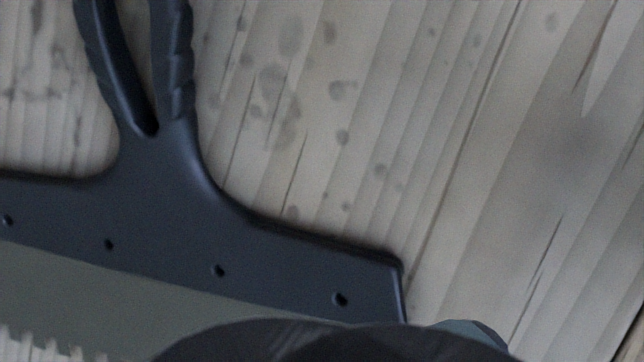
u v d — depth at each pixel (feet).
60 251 1.856
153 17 1.545
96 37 1.601
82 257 1.840
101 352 1.942
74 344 1.963
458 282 1.605
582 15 1.382
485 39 1.449
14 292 1.977
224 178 1.710
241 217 1.682
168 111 1.621
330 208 1.649
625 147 1.424
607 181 1.451
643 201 1.441
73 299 1.919
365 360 0.208
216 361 0.204
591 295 1.523
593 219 1.480
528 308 1.573
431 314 1.645
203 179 1.689
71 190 1.793
